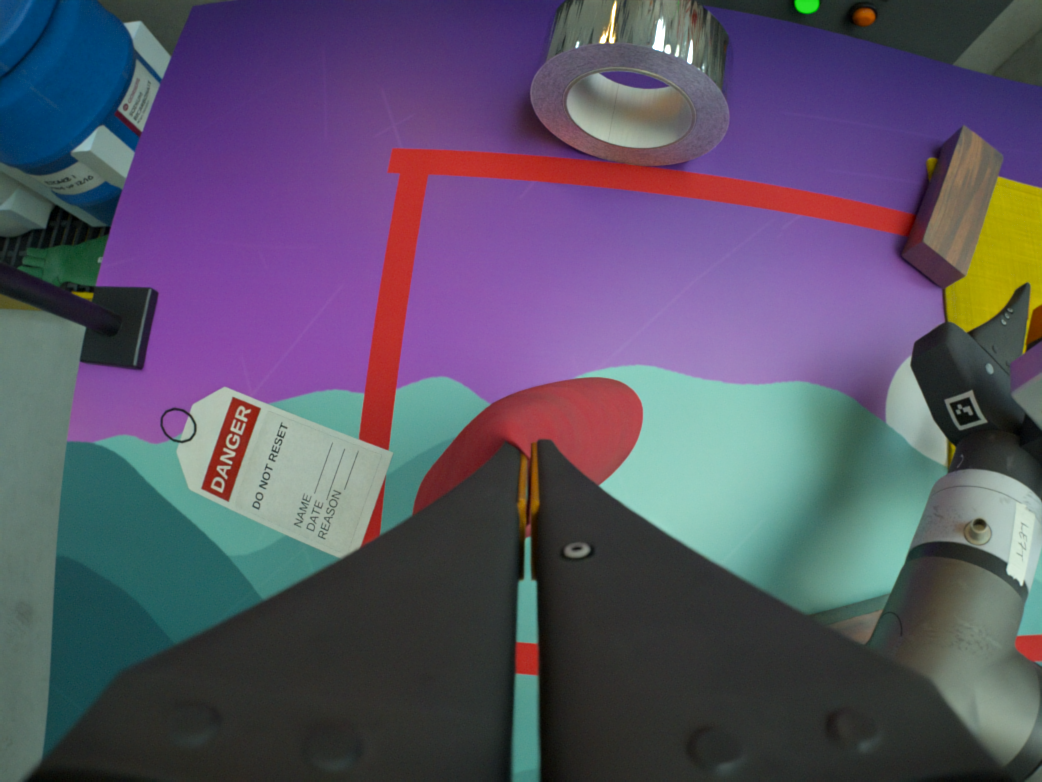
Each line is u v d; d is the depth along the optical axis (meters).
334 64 0.411
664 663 0.052
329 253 0.386
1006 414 0.236
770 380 0.368
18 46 0.577
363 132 0.400
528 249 0.383
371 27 0.416
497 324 0.376
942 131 0.397
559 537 0.080
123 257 0.390
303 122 0.403
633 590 0.065
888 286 0.377
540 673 0.059
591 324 0.375
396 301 0.379
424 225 0.387
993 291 0.371
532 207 0.388
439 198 0.390
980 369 0.242
